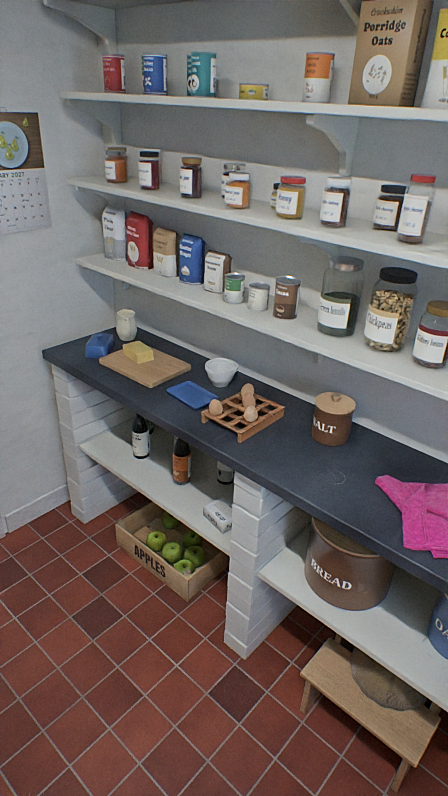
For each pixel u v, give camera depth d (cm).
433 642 150.1
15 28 171.8
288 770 163.0
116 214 198.9
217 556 221.8
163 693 182.2
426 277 141.4
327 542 152.8
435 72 109.9
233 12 152.6
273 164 161.2
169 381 193.0
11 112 179.8
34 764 161.3
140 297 229.1
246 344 195.6
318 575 161.0
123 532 232.1
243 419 165.0
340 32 134.5
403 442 164.2
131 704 178.4
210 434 163.6
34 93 183.7
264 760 165.0
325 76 130.9
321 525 157.4
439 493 140.0
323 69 129.9
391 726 155.4
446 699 137.8
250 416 162.7
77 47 189.0
